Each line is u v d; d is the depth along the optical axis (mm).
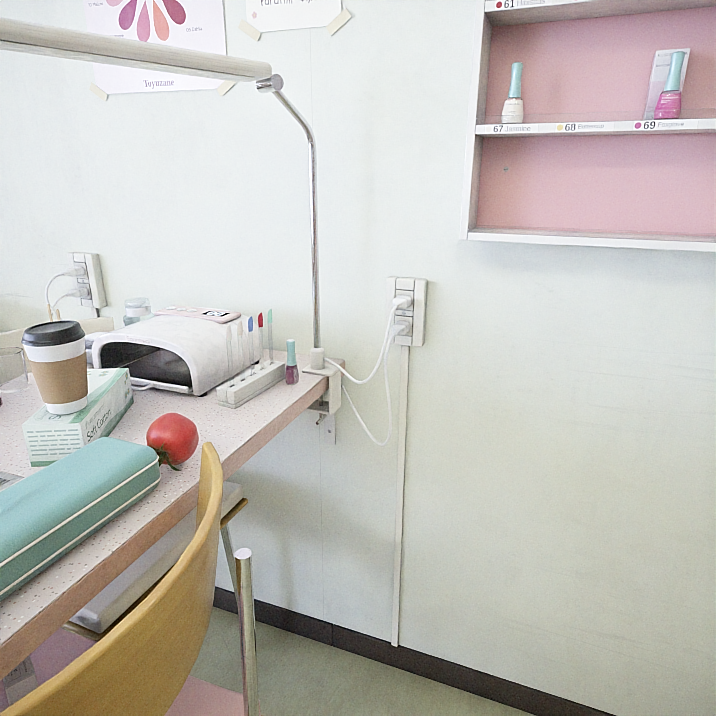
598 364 850
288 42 866
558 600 1013
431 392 971
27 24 530
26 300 1278
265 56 886
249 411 791
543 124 695
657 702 1006
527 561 1011
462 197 761
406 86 822
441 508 1043
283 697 1144
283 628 1308
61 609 452
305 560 1219
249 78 716
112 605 808
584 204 778
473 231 782
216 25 897
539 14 690
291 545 1220
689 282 769
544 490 952
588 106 738
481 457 977
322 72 861
